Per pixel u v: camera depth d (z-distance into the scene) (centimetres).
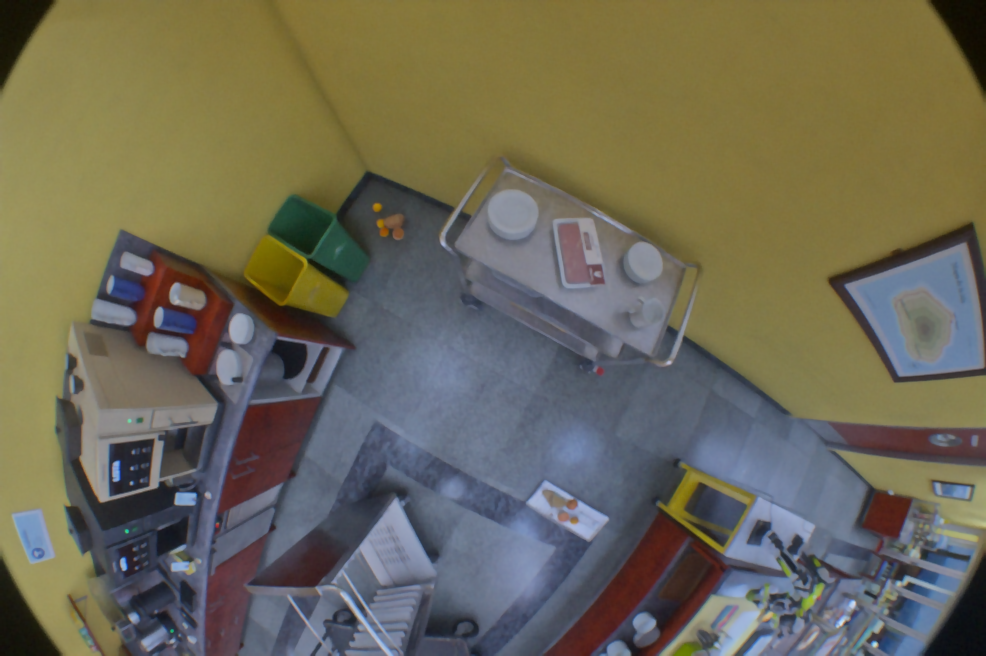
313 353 152.0
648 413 182.6
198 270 100.8
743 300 109.4
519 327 190.9
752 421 180.2
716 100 47.6
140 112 39.9
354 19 66.1
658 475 176.0
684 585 116.9
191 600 69.4
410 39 71.8
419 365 187.1
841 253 51.7
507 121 96.4
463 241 107.1
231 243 119.8
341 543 99.3
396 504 156.1
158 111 47.1
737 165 59.8
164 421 62.2
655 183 87.3
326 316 191.5
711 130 56.3
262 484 132.6
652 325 93.1
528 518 172.5
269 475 138.0
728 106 46.8
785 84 31.0
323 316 191.5
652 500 172.5
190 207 85.9
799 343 101.7
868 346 63.3
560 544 169.2
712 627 71.8
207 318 91.0
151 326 73.4
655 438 180.0
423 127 121.5
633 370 186.9
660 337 101.2
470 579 164.7
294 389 148.8
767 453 175.6
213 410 87.8
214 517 87.0
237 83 72.6
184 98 54.6
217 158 86.9
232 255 124.0
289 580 68.9
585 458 178.6
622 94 63.1
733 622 76.2
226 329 99.4
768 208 63.5
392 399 183.9
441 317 191.6
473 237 107.3
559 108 79.6
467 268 138.9
